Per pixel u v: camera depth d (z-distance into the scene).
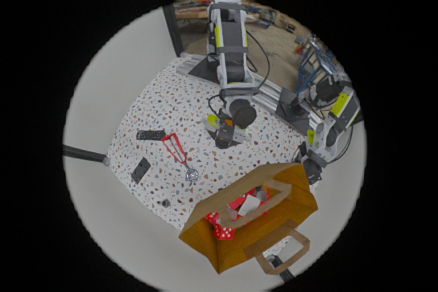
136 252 0.154
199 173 0.452
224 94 0.243
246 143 0.475
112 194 0.306
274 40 1.821
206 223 0.362
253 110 0.236
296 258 0.088
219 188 0.441
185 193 0.437
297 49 1.638
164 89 0.534
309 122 0.456
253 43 1.682
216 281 0.164
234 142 0.406
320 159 0.204
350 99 0.094
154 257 0.178
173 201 0.429
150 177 0.447
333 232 0.151
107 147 0.463
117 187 0.375
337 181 0.286
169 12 0.206
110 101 0.358
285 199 0.338
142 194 0.431
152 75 0.532
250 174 0.405
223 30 0.150
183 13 1.052
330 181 0.338
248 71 0.226
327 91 0.204
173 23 0.303
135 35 0.219
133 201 0.384
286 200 0.327
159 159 0.463
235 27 0.143
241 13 0.105
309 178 0.241
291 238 0.370
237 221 0.118
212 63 0.441
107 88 0.297
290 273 0.165
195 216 0.230
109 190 0.308
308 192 0.195
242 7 0.089
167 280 0.112
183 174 0.451
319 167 0.205
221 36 0.162
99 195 0.232
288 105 0.453
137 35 0.228
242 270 0.245
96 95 0.254
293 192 0.281
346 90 0.098
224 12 0.124
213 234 0.304
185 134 0.483
